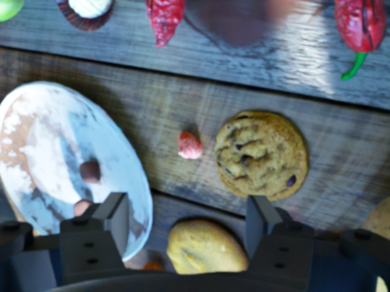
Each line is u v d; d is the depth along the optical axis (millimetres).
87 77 390
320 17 276
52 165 457
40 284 114
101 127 397
